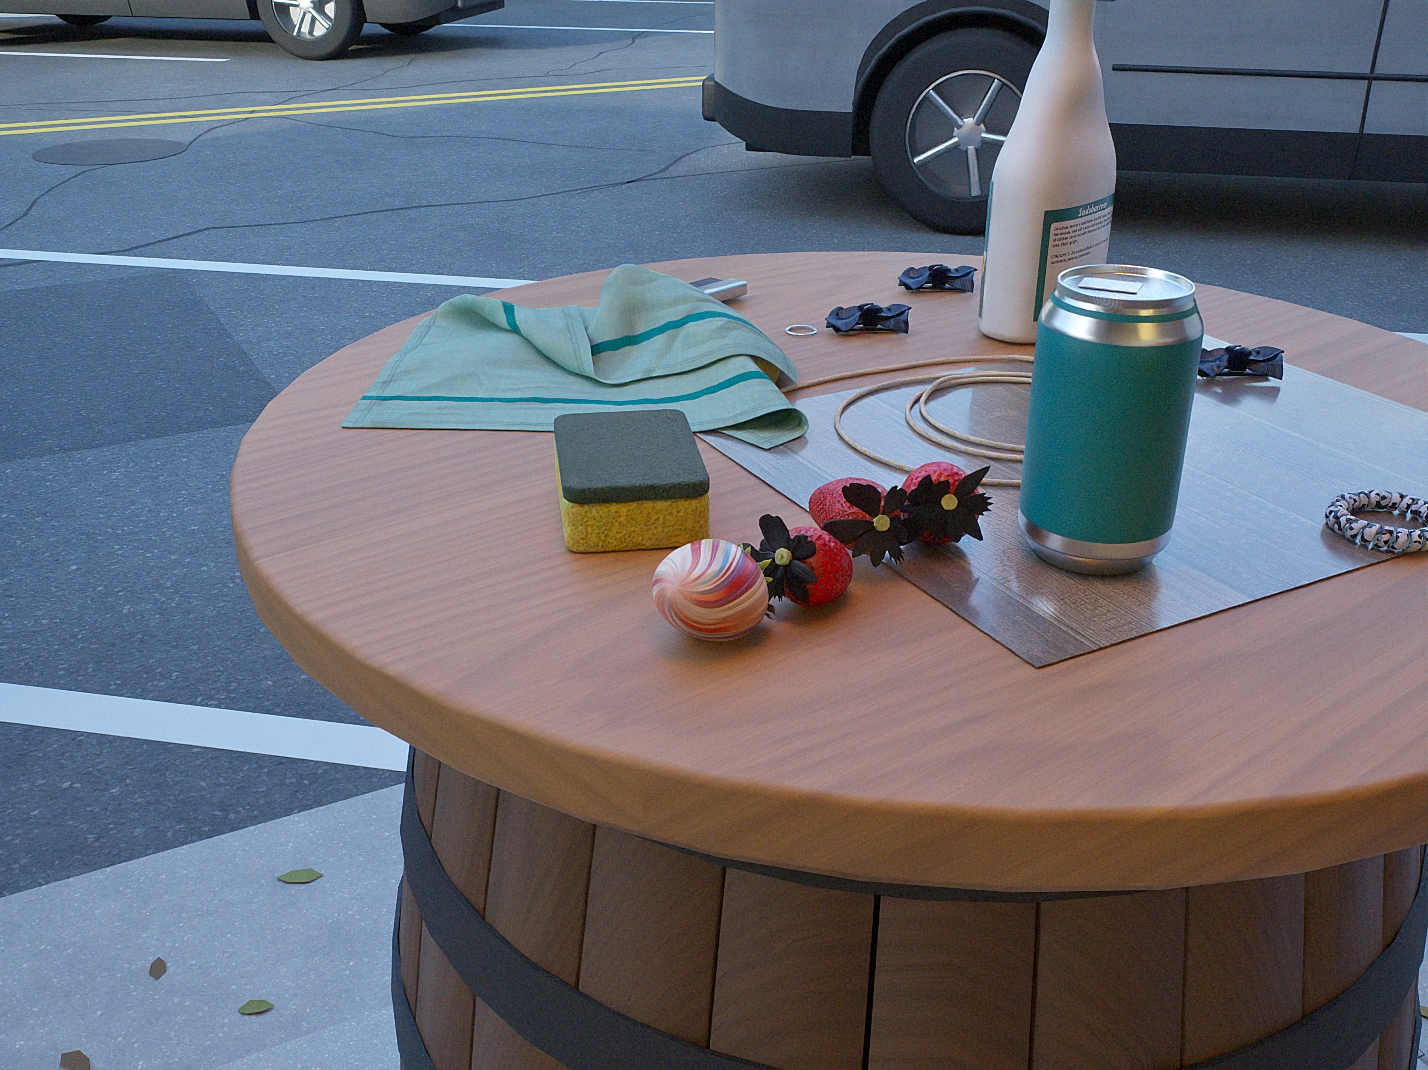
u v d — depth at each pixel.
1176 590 0.598
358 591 0.596
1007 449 0.741
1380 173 4.722
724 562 0.540
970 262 1.094
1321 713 0.514
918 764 0.484
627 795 0.493
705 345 0.823
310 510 0.670
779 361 0.817
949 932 0.593
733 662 0.545
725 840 0.485
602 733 0.500
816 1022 0.613
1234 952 0.620
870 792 0.469
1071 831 0.463
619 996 0.651
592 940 0.655
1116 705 0.518
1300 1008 0.650
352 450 0.739
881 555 0.597
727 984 0.623
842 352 0.891
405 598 0.591
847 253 1.118
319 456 0.731
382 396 0.810
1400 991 0.708
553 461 0.727
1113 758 0.488
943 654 0.551
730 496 0.688
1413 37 4.511
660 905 0.629
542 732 0.502
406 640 0.559
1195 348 0.570
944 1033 0.605
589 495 0.617
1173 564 0.620
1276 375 0.837
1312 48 4.582
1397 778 0.479
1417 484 0.702
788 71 4.956
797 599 0.573
